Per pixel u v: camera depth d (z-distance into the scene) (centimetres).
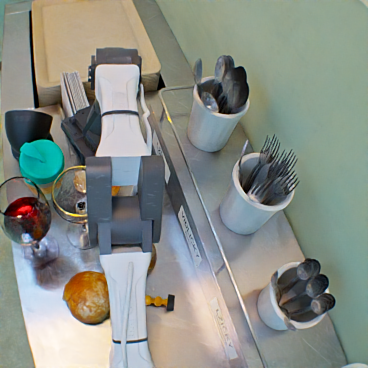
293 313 57.6
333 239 61.0
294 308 62.8
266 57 69.8
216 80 70.3
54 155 68.5
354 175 53.6
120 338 45.6
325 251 63.6
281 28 62.9
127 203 44.6
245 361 56.9
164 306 68.7
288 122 67.8
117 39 101.5
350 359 58.9
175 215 79.5
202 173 74.9
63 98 82.6
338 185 57.7
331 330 62.0
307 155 64.3
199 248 68.7
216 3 83.5
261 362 57.0
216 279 63.7
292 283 59.7
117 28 104.4
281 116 69.6
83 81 87.9
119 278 44.5
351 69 49.3
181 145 70.8
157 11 119.2
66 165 80.7
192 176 67.6
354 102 50.5
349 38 47.9
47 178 65.9
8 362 124.1
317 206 64.0
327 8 50.4
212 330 67.9
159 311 68.0
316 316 54.9
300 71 61.0
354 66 48.6
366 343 54.5
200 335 66.9
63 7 106.5
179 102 84.1
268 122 74.4
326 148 58.9
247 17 72.6
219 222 69.8
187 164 68.8
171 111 82.2
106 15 107.3
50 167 67.2
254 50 73.3
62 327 62.6
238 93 65.1
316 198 64.0
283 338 59.9
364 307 54.7
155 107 81.9
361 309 55.5
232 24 79.0
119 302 45.0
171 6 111.1
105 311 62.2
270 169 59.9
